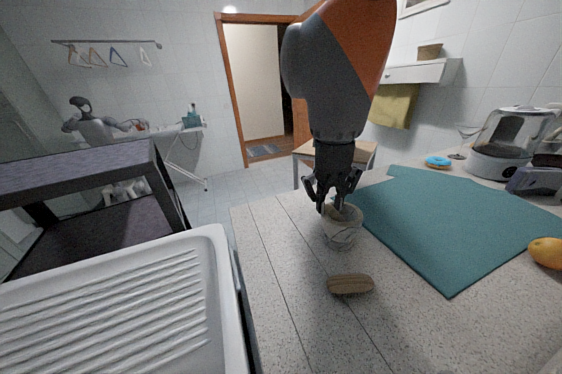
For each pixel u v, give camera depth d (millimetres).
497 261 405
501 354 276
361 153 1020
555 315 314
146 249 540
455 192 639
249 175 2966
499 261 405
